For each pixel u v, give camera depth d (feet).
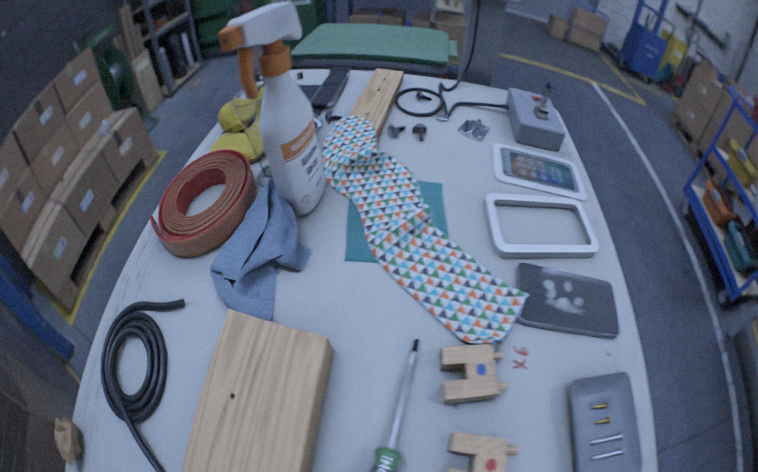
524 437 0.740
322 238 1.117
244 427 0.595
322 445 0.696
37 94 1.985
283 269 1.021
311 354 0.742
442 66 2.463
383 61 2.479
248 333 0.750
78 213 2.795
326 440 0.707
